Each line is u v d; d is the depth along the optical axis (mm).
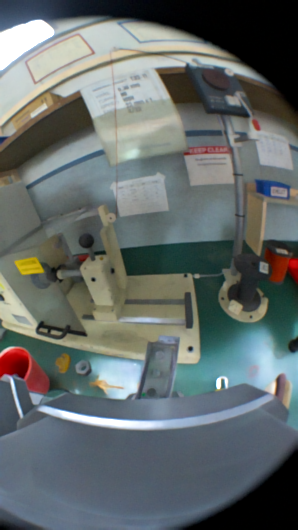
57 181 634
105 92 175
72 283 539
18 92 329
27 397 150
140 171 498
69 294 515
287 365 114
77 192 643
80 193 642
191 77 79
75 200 672
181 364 249
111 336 332
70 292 523
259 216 306
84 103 242
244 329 234
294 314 166
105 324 365
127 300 395
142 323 328
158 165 458
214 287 360
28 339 440
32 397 176
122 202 605
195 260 480
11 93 330
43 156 566
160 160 443
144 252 635
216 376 198
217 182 399
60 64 208
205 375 210
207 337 267
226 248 466
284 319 181
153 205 566
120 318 355
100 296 337
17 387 153
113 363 304
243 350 203
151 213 591
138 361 289
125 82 145
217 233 519
